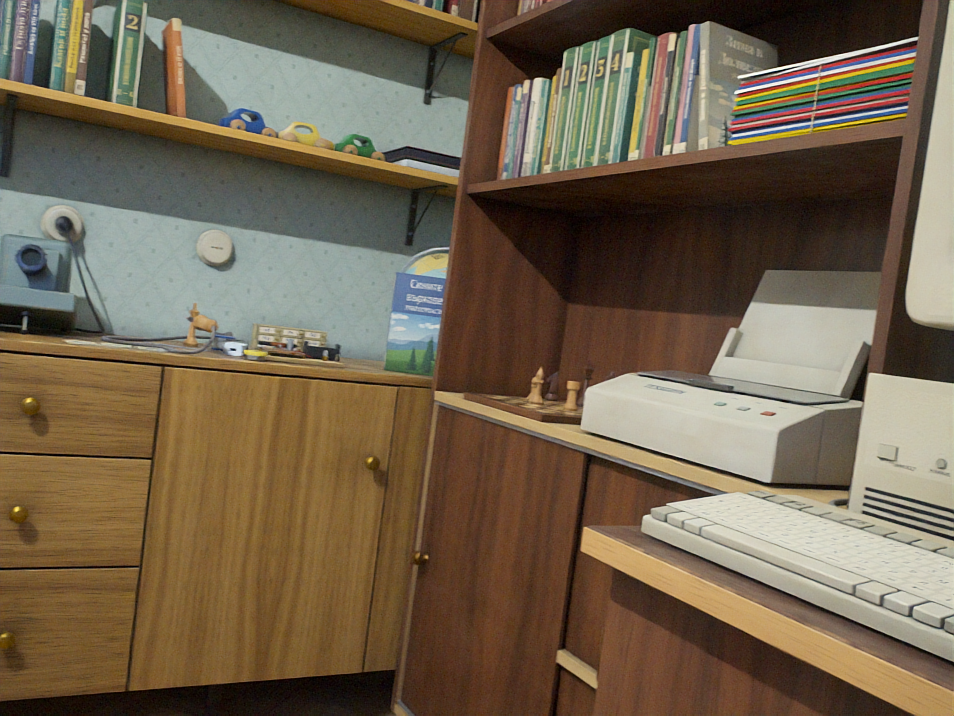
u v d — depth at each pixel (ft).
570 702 4.571
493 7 5.937
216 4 6.668
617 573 2.408
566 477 4.692
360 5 6.704
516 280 6.239
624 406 4.325
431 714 5.743
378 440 6.081
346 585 6.083
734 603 1.903
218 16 6.684
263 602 5.819
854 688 1.753
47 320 5.732
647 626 2.287
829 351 4.209
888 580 1.792
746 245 5.002
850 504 2.642
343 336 7.410
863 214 4.351
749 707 1.976
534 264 6.294
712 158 3.958
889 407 2.557
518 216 6.193
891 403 2.553
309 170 7.130
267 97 6.915
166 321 6.737
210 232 6.785
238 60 6.785
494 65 5.985
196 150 6.710
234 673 5.777
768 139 3.824
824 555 1.942
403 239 7.571
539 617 4.792
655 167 4.293
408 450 6.211
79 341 5.341
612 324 5.994
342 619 6.095
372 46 7.267
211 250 6.767
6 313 5.552
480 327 6.143
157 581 5.487
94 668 5.366
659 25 5.274
